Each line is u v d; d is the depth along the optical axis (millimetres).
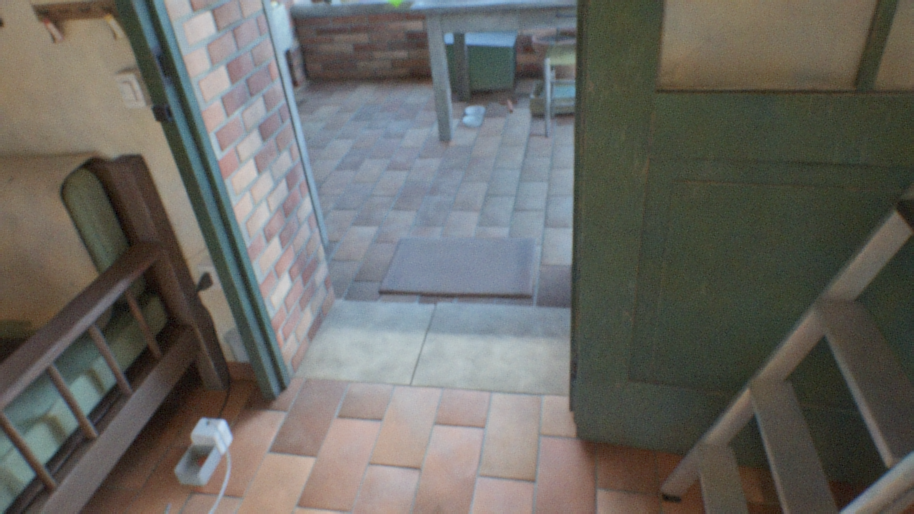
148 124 1555
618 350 1487
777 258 1242
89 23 1426
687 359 1450
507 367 1978
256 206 1782
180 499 1678
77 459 1454
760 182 1172
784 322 1320
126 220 1689
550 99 3511
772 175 1158
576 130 1317
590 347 1507
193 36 1469
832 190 1135
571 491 1584
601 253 1347
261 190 1803
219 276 1691
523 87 4196
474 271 2433
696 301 1353
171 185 1652
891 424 900
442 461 1700
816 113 1064
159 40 1370
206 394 2008
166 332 1832
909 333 1251
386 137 3686
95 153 1638
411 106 4092
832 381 1369
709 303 1347
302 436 1822
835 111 1054
